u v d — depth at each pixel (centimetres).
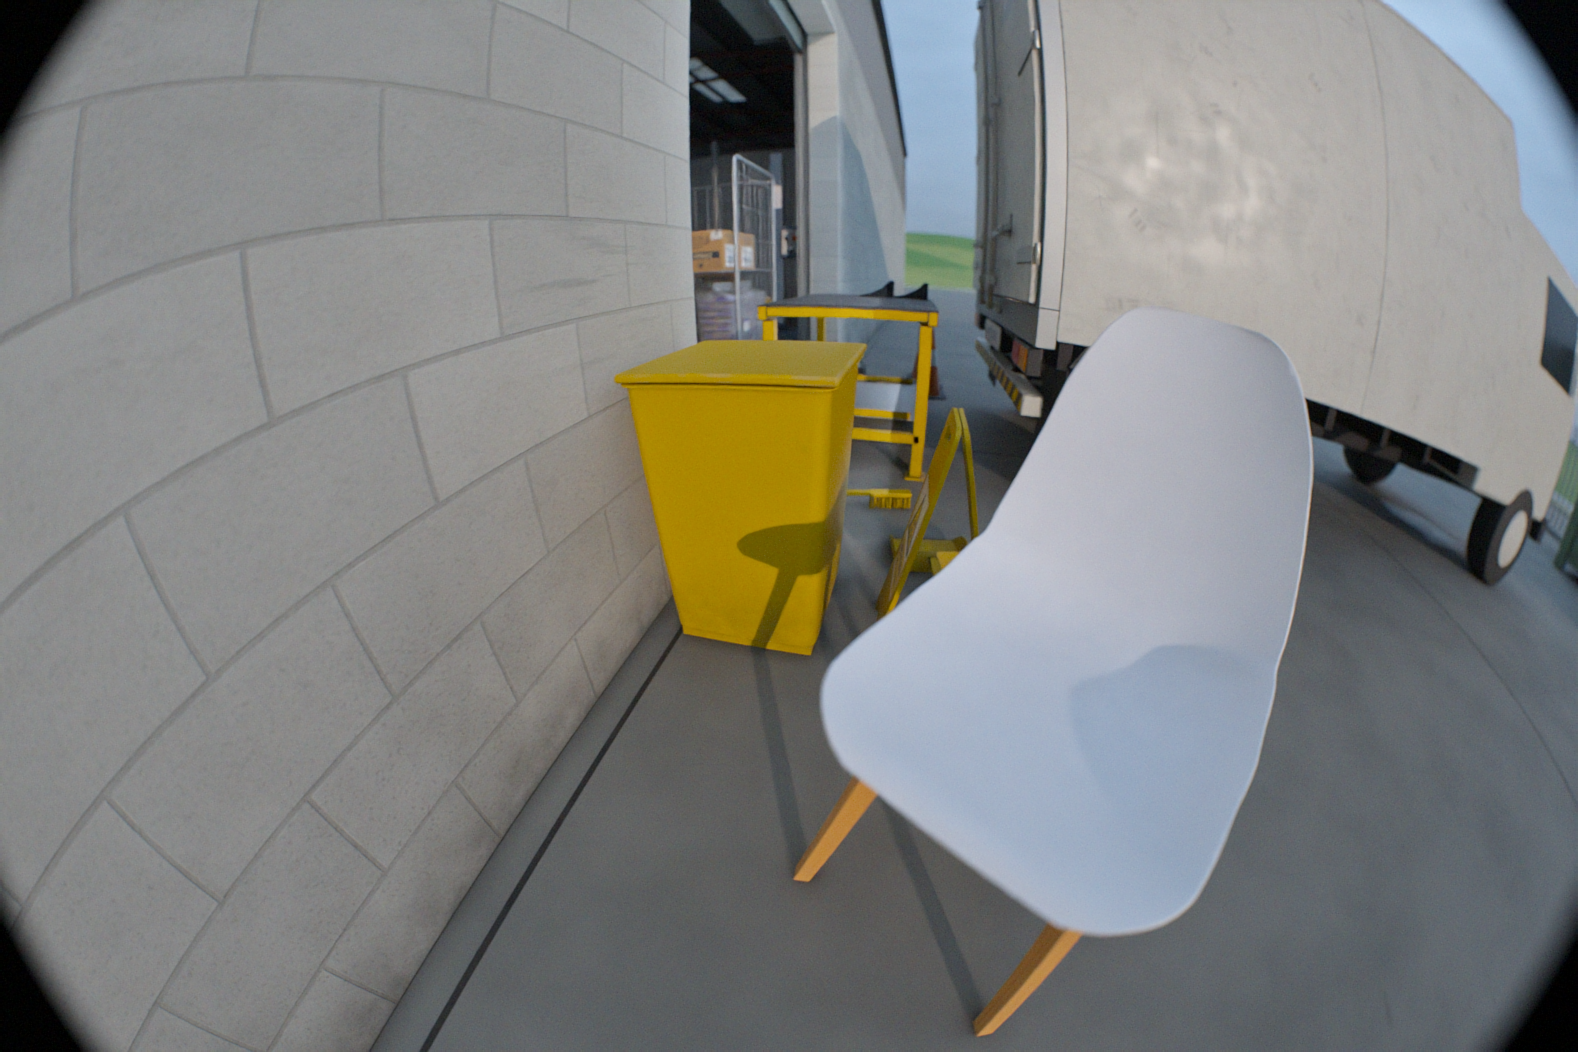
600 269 87.7
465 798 64.0
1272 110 73.1
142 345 15.5
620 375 91.9
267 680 33.0
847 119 323.3
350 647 45.5
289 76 18.5
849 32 336.5
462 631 65.7
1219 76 75.6
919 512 107.8
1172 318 49.8
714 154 426.0
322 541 41.4
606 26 63.2
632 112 82.1
